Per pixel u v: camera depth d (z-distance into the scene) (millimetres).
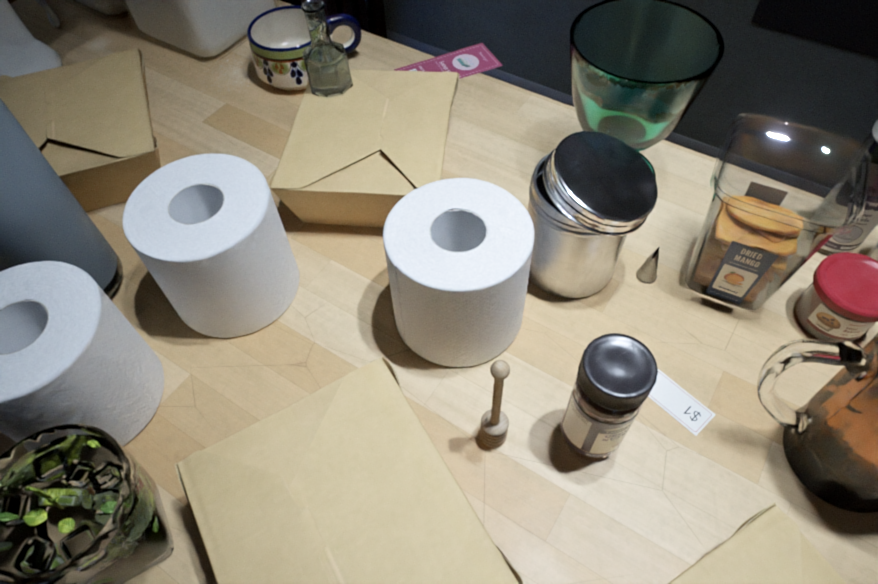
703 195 590
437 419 462
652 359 368
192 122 669
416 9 2105
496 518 419
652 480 432
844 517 415
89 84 609
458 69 714
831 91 1555
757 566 338
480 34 2031
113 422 430
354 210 547
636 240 559
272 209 461
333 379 483
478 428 457
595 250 469
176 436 458
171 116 675
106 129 569
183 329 513
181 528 419
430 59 726
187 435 458
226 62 732
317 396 408
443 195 452
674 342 496
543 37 1907
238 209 447
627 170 460
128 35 769
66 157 555
